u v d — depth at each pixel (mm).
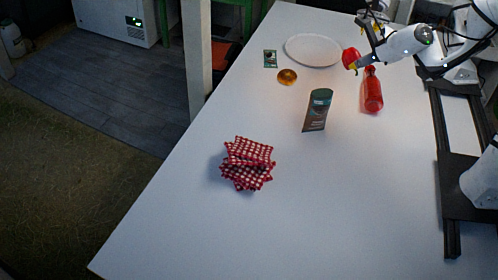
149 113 2133
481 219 723
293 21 1963
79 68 2529
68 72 2468
